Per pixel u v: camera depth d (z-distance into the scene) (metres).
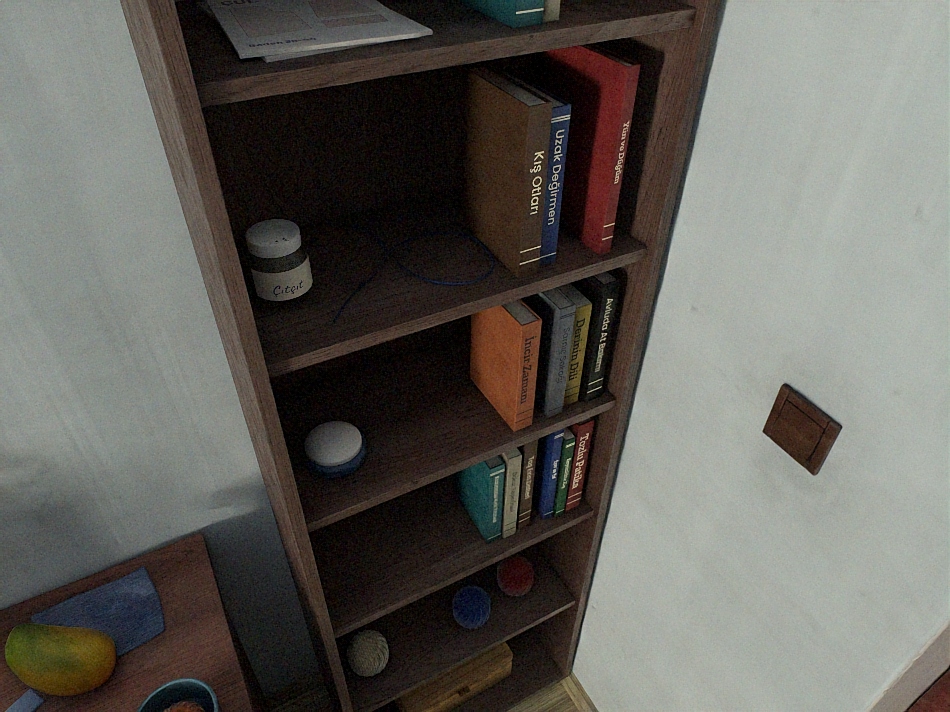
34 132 0.751
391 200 0.983
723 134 0.778
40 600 1.116
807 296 0.742
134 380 0.991
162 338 0.973
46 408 0.950
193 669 1.032
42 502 1.037
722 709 1.156
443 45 0.607
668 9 0.707
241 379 0.854
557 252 0.890
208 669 1.032
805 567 0.873
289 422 1.040
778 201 0.738
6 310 0.847
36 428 0.960
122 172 0.818
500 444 1.009
